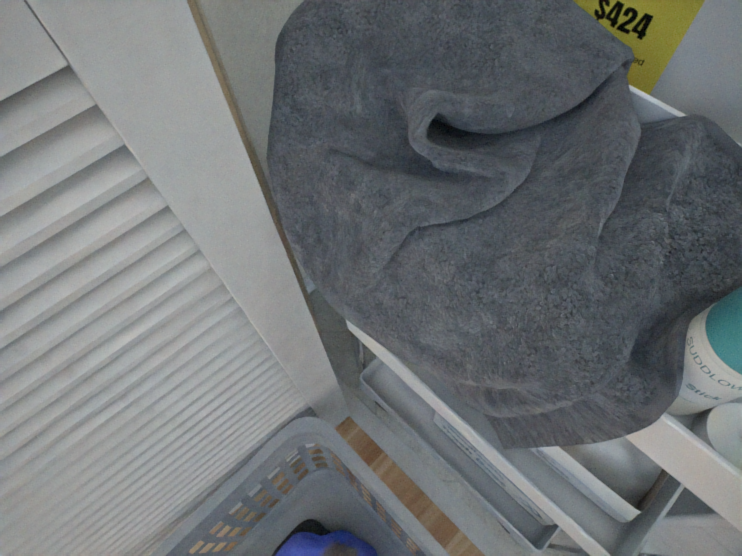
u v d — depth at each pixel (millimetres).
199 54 233
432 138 333
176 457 571
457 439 844
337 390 805
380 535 908
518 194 311
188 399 493
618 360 247
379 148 340
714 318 228
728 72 443
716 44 427
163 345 390
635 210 296
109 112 224
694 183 316
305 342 570
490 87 328
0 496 391
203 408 523
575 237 265
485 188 290
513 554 884
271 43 610
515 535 801
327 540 809
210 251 341
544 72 315
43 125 212
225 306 419
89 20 192
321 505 936
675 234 303
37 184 229
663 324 276
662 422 247
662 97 489
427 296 310
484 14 336
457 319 293
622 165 281
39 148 227
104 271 294
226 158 290
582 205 277
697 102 477
